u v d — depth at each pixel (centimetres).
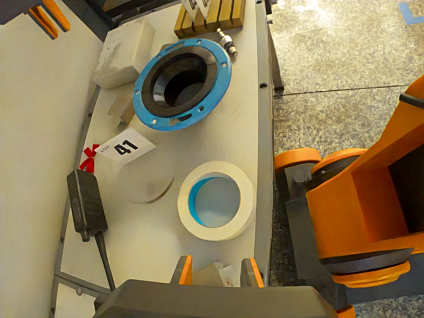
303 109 104.7
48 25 28.3
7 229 39.4
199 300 9.8
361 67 99.6
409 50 92.5
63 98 53.9
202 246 34.7
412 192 22.2
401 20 98.4
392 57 94.8
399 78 90.7
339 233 28.7
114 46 53.3
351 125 93.7
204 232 32.8
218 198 36.3
